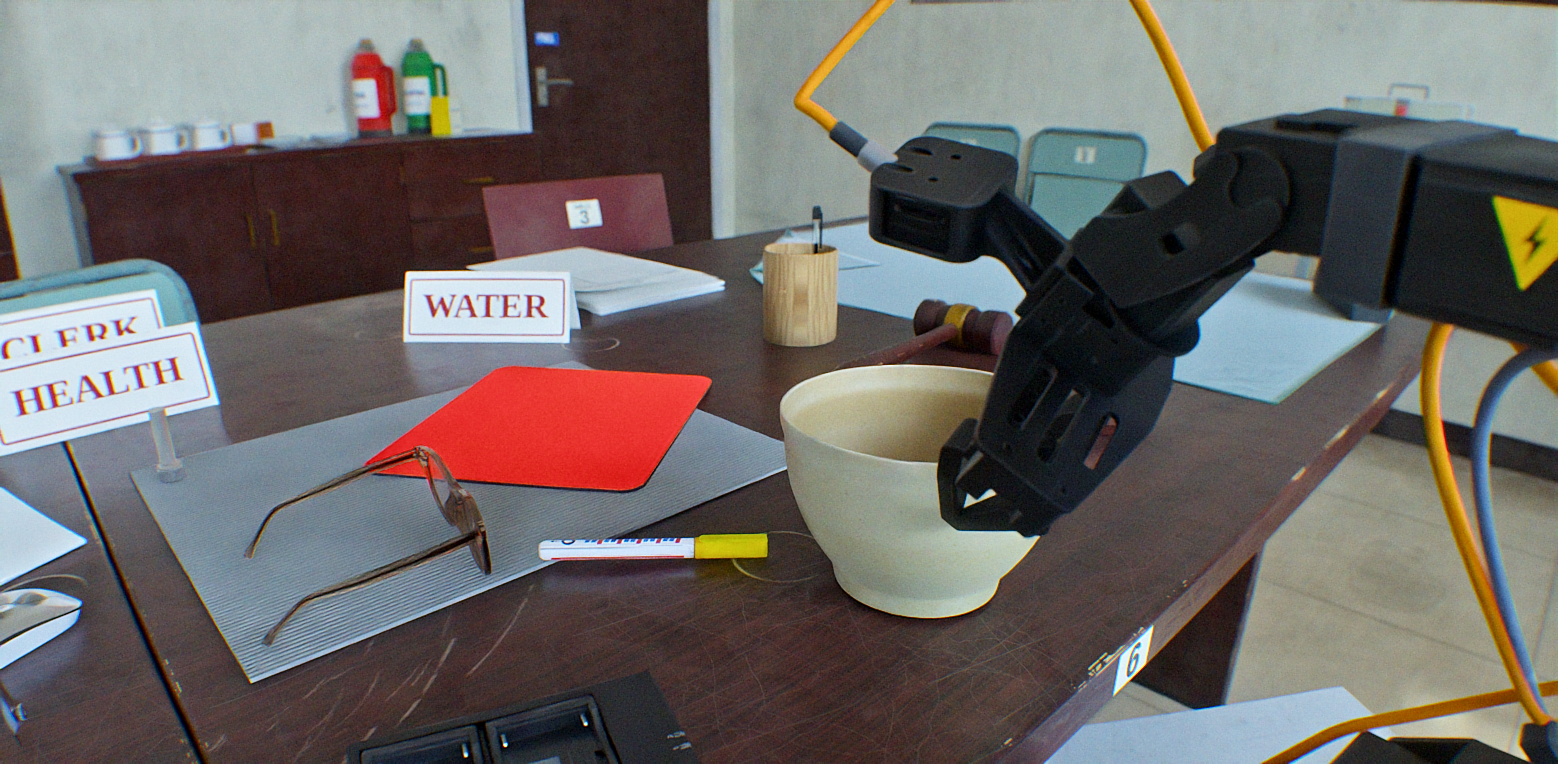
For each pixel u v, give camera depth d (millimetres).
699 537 547
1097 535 575
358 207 2895
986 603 502
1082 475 316
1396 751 307
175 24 2759
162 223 2504
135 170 2407
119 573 535
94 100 2656
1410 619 1754
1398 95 2439
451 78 3464
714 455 691
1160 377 357
